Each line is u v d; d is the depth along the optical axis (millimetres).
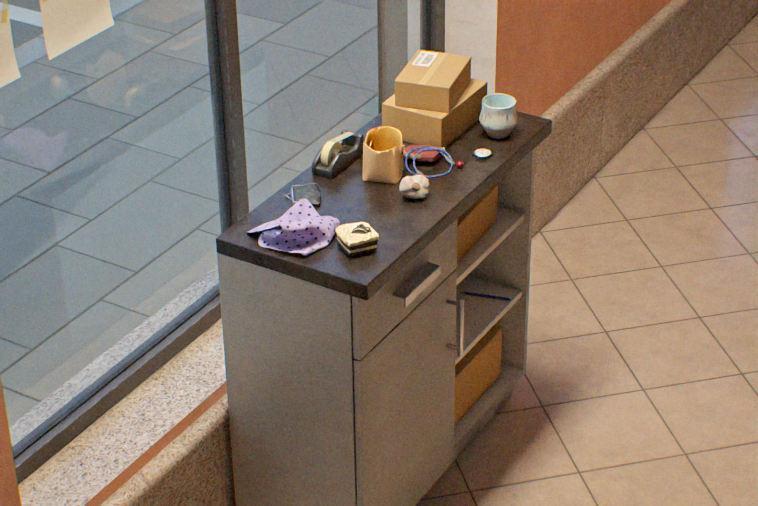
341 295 3560
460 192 3844
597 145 5703
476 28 4822
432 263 3789
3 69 3288
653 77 6020
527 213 4311
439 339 3971
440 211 3770
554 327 4958
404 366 3838
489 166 3950
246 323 3762
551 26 5130
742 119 6113
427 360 3942
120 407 3897
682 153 5892
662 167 5805
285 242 3648
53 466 3712
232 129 4027
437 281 3872
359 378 3653
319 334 3652
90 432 3817
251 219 3750
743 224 5461
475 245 4180
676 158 5860
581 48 5393
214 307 4172
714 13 6441
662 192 5652
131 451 3754
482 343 4404
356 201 3814
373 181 3890
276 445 3904
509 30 4866
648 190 5665
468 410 4412
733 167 5798
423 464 4089
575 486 4324
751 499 4271
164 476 3777
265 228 3646
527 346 4875
